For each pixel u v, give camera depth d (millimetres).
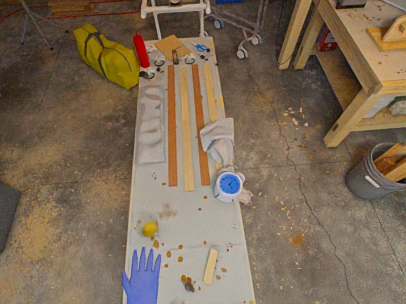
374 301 1455
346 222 1695
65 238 1679
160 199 975
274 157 1970
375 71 1320
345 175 1876
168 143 1105
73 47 2750
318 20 2036
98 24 2967
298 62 2411
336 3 1664
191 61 1394
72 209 1784
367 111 1609
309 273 1538
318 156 1966
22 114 2260
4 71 2569
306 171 1901
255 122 2155
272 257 1590
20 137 2126
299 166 1924
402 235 1643
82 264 1593
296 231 1671
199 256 864
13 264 1601
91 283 1535
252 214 1737
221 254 865
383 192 1596
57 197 1834
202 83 1302
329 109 2215
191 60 1398
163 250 876
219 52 2651
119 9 3126
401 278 1513
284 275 1535
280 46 2680
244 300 793
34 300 1494
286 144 2031
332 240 1636
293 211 1742
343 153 1976
